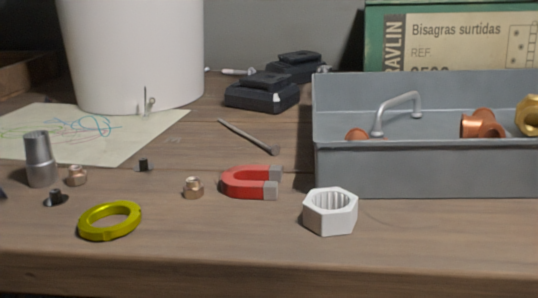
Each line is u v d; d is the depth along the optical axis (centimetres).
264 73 74.6
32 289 40.0
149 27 67.6
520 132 58.7
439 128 61.1
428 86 66.9
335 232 38.9
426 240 37.9
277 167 48.7
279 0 92.8
